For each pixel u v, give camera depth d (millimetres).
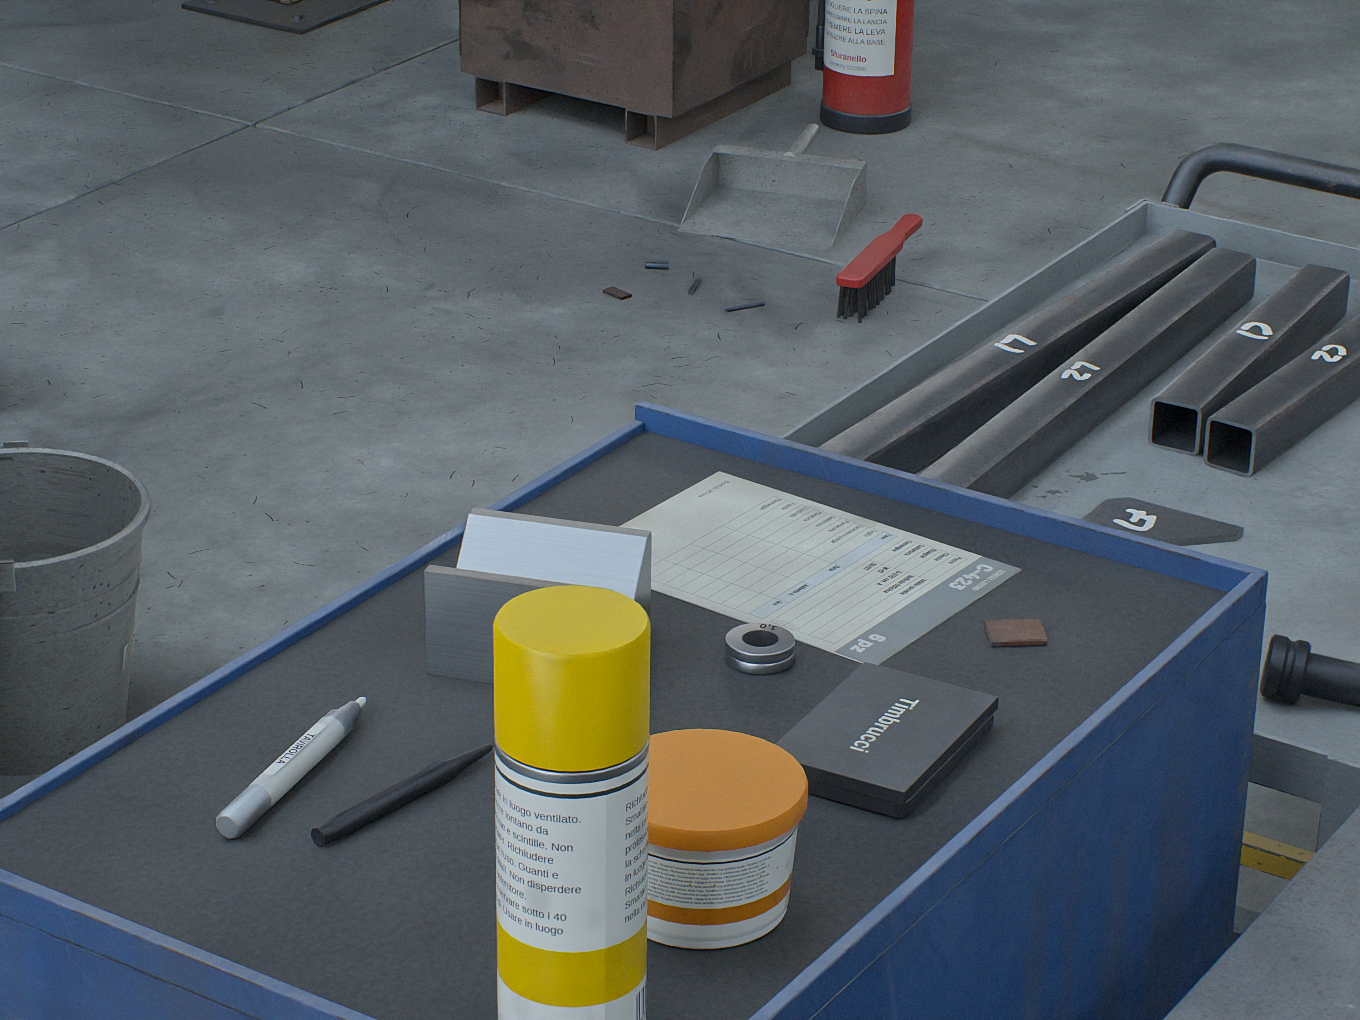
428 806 1624
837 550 1885
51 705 3508
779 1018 1442
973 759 1673
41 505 3672
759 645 1775
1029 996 1692
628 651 1345
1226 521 2332
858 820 1617
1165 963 1856
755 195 5200
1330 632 2181
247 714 1705
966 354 2600
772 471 1983
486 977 1489
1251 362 2495
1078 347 2564
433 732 1691
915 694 1697
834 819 1618
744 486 1961
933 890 1550
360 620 1801
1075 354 2503
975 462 2320
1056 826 1666
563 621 1361
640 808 1385
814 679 1747
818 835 1604
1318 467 2417
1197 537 2295
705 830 1476
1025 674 1756
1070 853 1692
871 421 2381
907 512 1934
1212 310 2631
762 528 1910
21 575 3402
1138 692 1711
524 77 5484
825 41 5470
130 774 1648
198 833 1598
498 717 1370
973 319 2601
